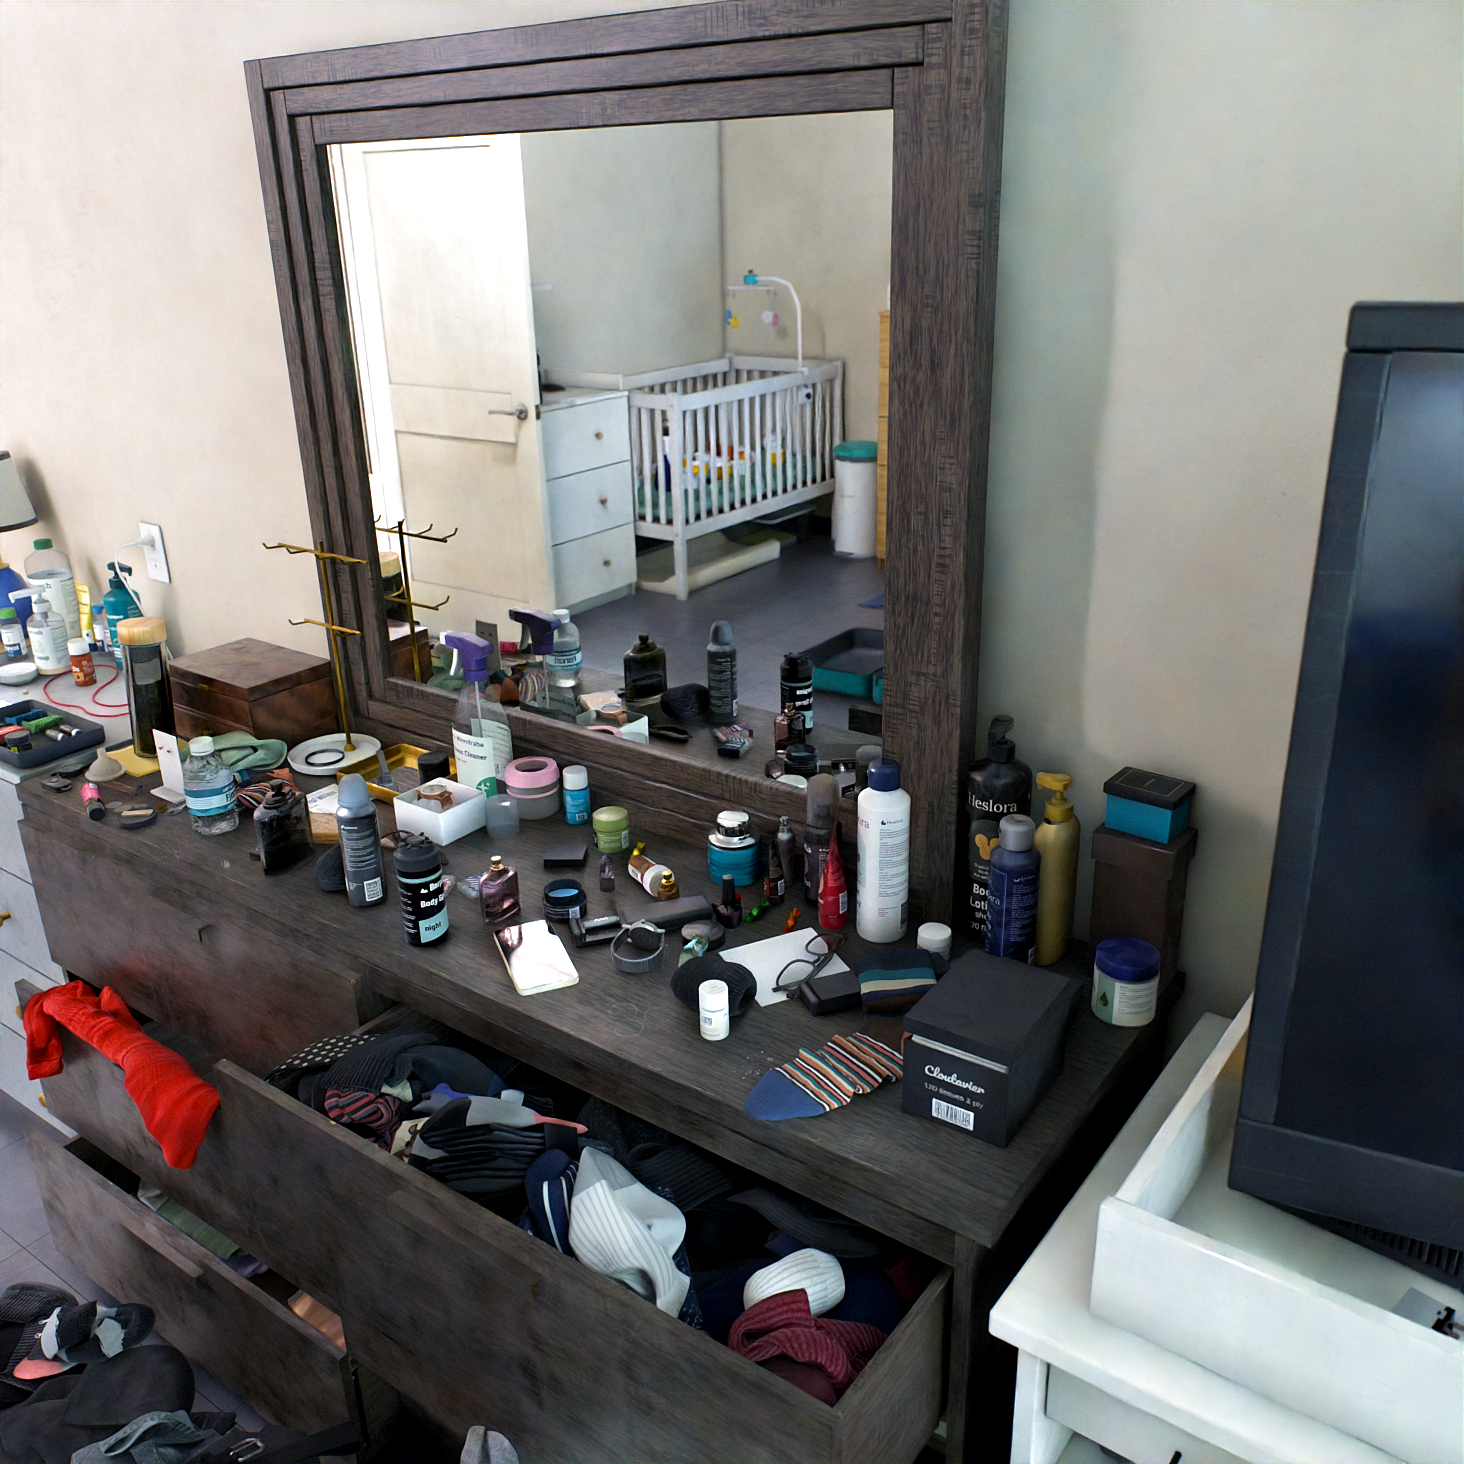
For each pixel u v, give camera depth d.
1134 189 1.324
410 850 1.597
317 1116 1.424
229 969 1.853
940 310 1.411
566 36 1.573
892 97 1.380
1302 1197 1.033
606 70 1.565
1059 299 1.403
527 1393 1.324
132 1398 1.960
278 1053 1.845
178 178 2.218
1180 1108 1.190
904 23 1.331
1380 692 0.882
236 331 2.255
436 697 2.147
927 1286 1.335
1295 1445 1.002
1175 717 1.474
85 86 2.290
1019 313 1.434
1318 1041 0.986
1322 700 0.897
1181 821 1.456
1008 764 1.543
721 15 1.445
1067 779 1.507
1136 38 1.280
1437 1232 0.995
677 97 1.531
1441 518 0.831
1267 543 1.356
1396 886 0.922
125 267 2.388
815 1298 1.284
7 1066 2.636
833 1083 1.357
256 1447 1.781
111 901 2.011
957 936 1.635
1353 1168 1.006
